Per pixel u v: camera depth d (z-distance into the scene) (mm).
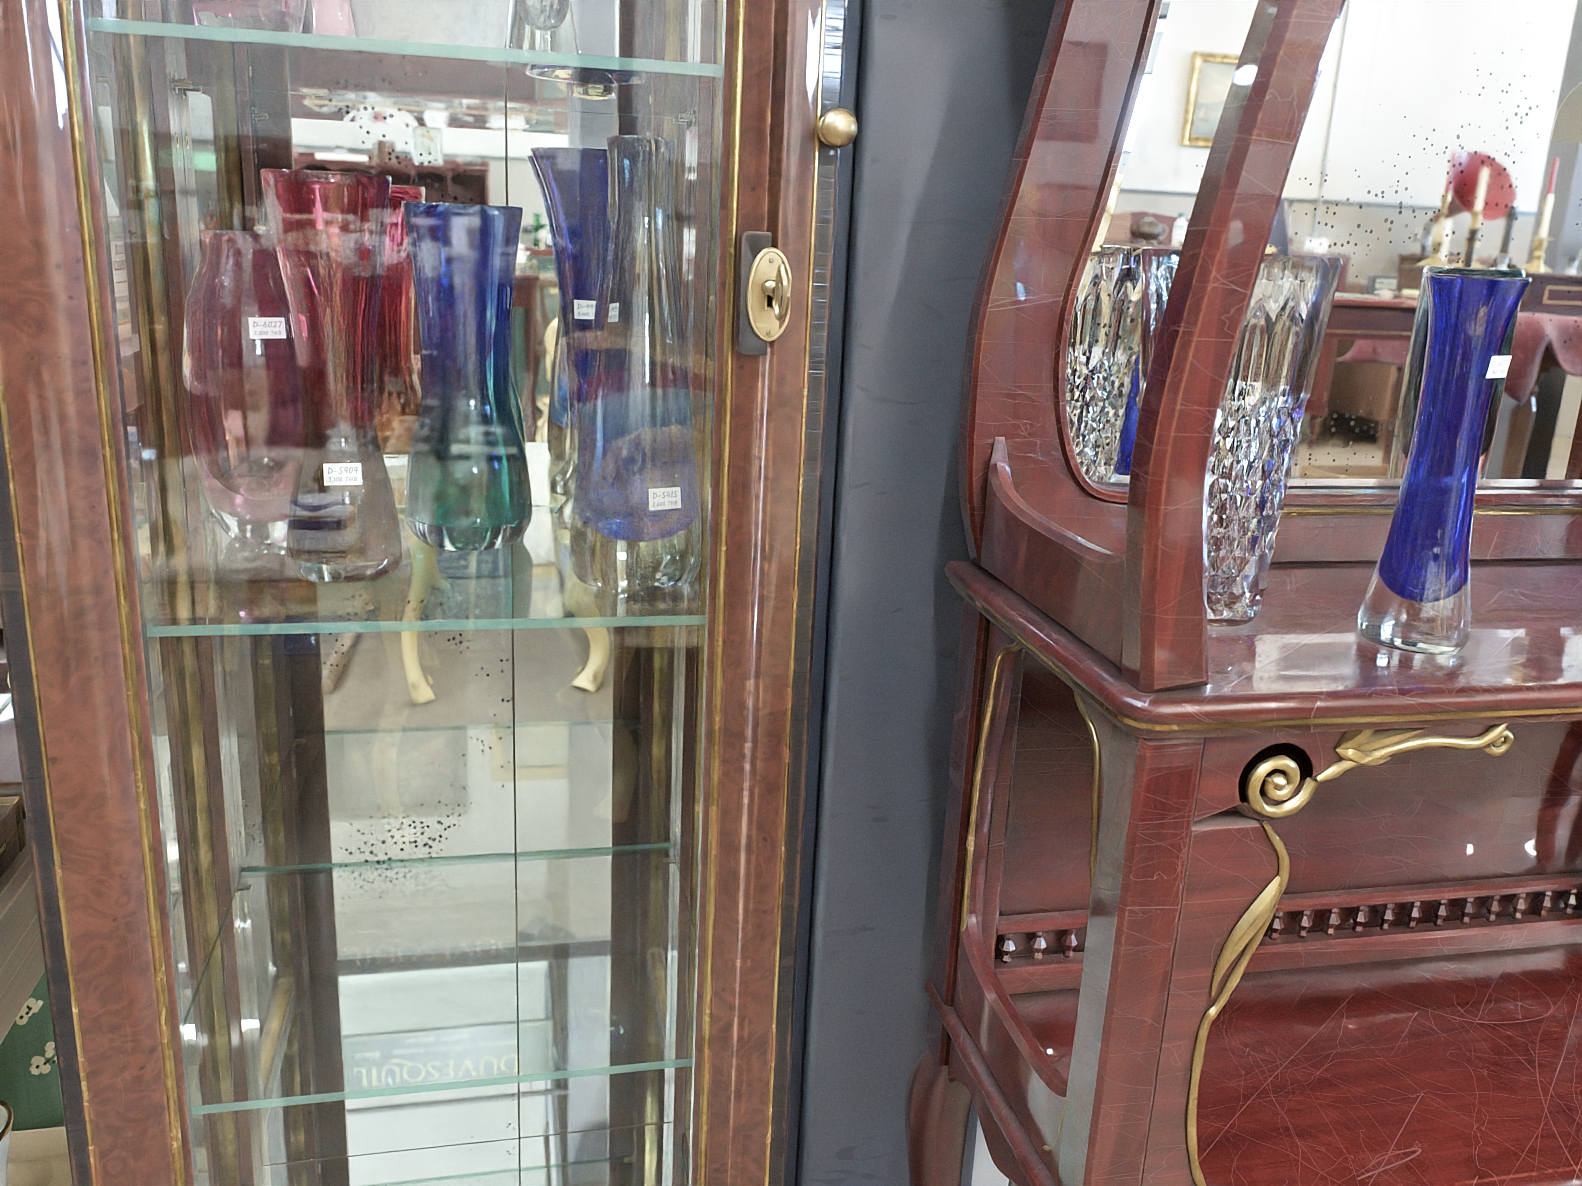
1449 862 975
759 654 686
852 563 908
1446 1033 882
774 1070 759
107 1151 682
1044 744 870
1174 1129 681
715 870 728
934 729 958
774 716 696
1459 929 976
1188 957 652
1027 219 757
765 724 697
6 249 557
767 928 732
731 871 724
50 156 557
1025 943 911
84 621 609
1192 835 632
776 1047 754
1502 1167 754
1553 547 904
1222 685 619
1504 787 967
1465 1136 779
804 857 981
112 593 616
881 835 973
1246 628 714
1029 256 764
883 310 863
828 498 907
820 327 643
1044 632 689
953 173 848
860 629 923
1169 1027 662
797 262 632
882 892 987
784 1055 757
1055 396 790
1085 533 822
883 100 825
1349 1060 847
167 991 681
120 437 604
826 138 602
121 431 604
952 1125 916
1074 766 880
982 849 852
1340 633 713
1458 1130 784
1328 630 718
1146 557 585
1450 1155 762
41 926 642
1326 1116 791
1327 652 678
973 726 830
